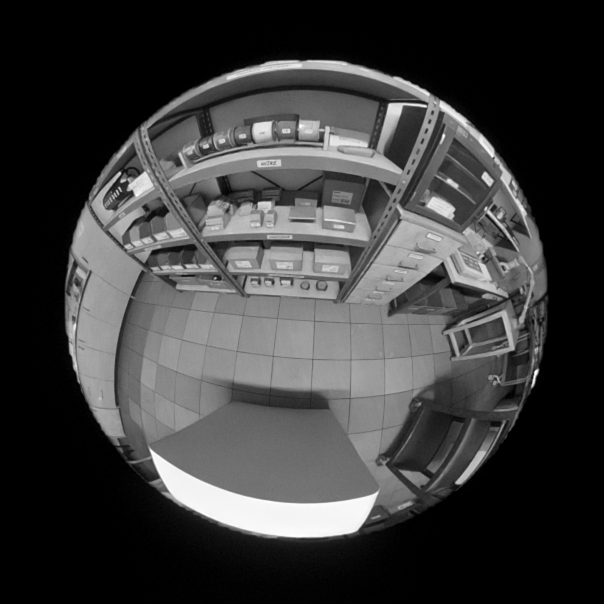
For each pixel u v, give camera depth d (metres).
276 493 0.176
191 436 0.339
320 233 0.578
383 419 0.904
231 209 0.603
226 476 0.199
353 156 0.303
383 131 0.352
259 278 1.203
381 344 1.174
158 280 1.355
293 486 0.214
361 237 0.583
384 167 0.283
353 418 0.919
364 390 1.015
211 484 0.140
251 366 1.067
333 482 0.230
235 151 0.342
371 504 0.121
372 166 0.286
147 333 1.076
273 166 0.311
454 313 1.206
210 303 1.267
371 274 0.792
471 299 1.064
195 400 0.894
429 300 1.248
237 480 0.197
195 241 0.591
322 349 1.149
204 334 1.143
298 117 0.313
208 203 0.701
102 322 0.643
